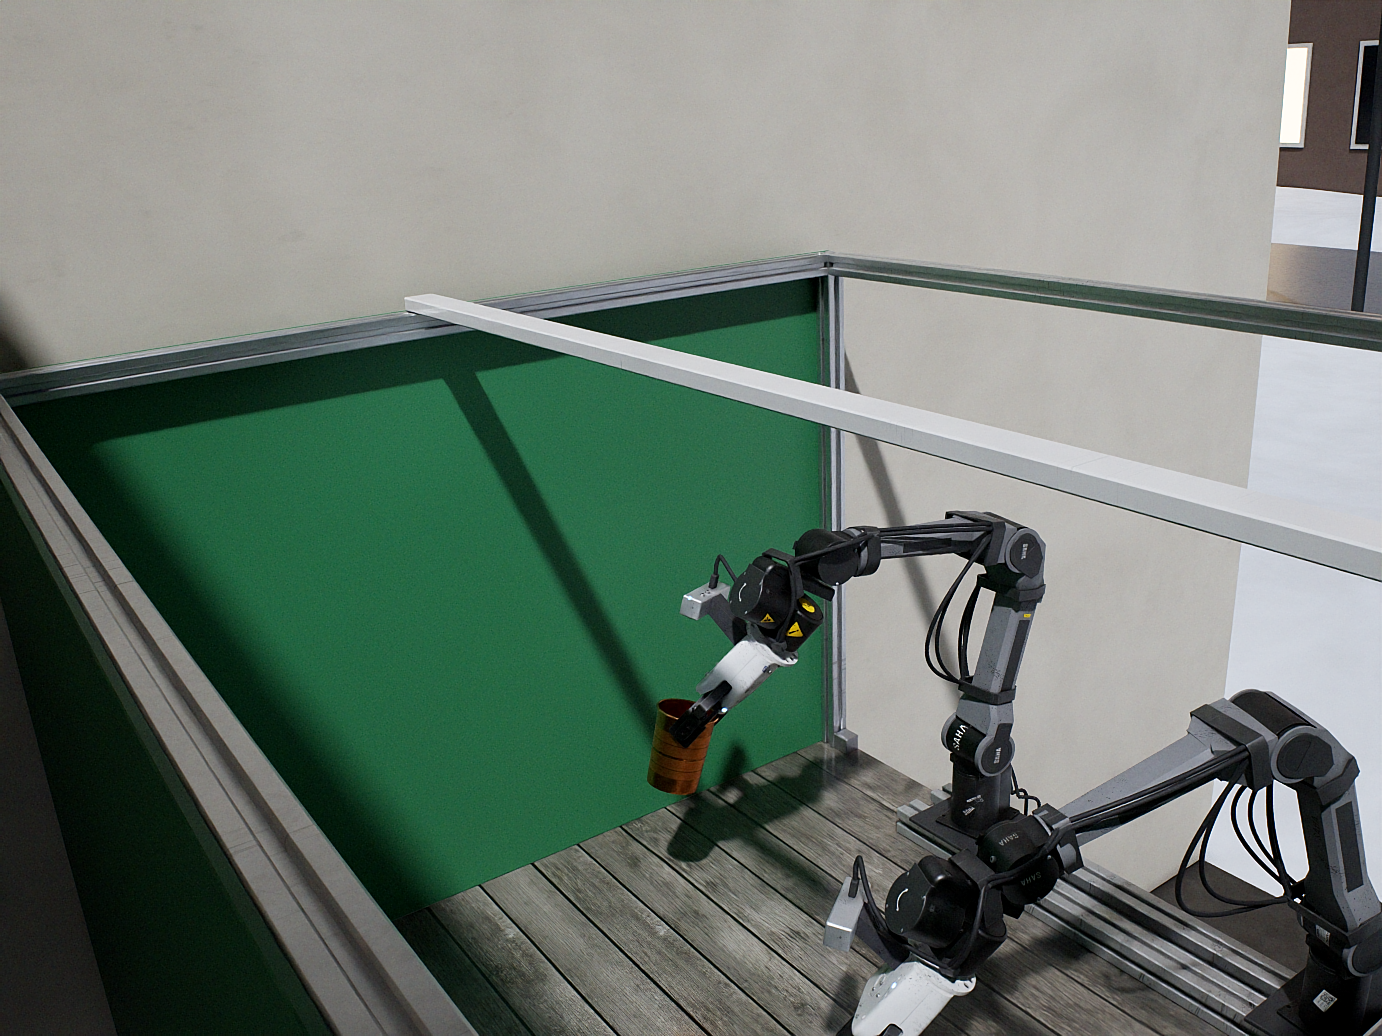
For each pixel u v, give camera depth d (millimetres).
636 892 1630
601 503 1626
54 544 669
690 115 1618
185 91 1255
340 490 1408
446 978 1480
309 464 1379
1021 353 2120
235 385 1309
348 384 1383
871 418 788
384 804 1543
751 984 1447
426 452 1460
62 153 1202
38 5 1156
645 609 1713
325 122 1346
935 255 1942
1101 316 2226
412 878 1594
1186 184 2282
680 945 1522
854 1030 1125
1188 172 2277
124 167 1239
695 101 1617
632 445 1632
